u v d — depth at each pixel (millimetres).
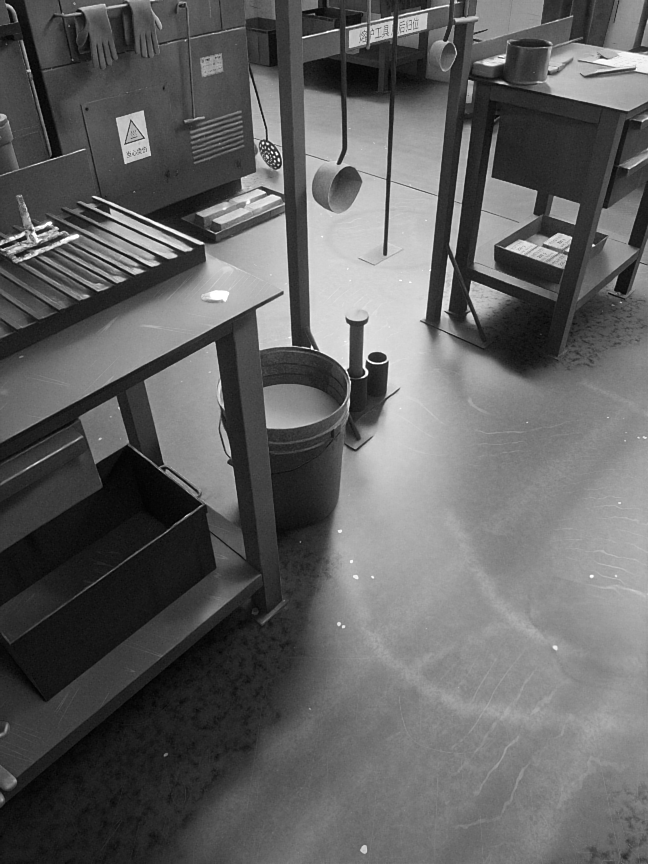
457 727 1291
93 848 1133
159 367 908
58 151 2472
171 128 2758
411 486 1779
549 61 1981
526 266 2231
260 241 2881
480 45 1893
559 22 2158
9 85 2126
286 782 1217
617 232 2926
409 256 2763
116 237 1123
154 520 1485
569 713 1307
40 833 1151
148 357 857
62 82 2344
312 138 3897
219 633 1453
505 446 1892
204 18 2641
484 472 1815
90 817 1171
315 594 1527
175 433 1948
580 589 1527
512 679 1364
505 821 1161
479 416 1992
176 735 1284
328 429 1479
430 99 4492
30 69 2317
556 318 2132
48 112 2379
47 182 1146
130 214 1109
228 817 1172
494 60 1893
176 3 2523
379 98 4517
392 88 1585
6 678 1204
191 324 915
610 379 2122
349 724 1298
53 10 2209
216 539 1447
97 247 1096
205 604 1323
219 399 1509
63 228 1121
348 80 4883
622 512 1701
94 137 2526
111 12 2357
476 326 2360
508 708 1318
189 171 2929
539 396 2060
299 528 1675
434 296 2308
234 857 1123
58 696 1179
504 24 4330
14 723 1141
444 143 1977
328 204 1579
